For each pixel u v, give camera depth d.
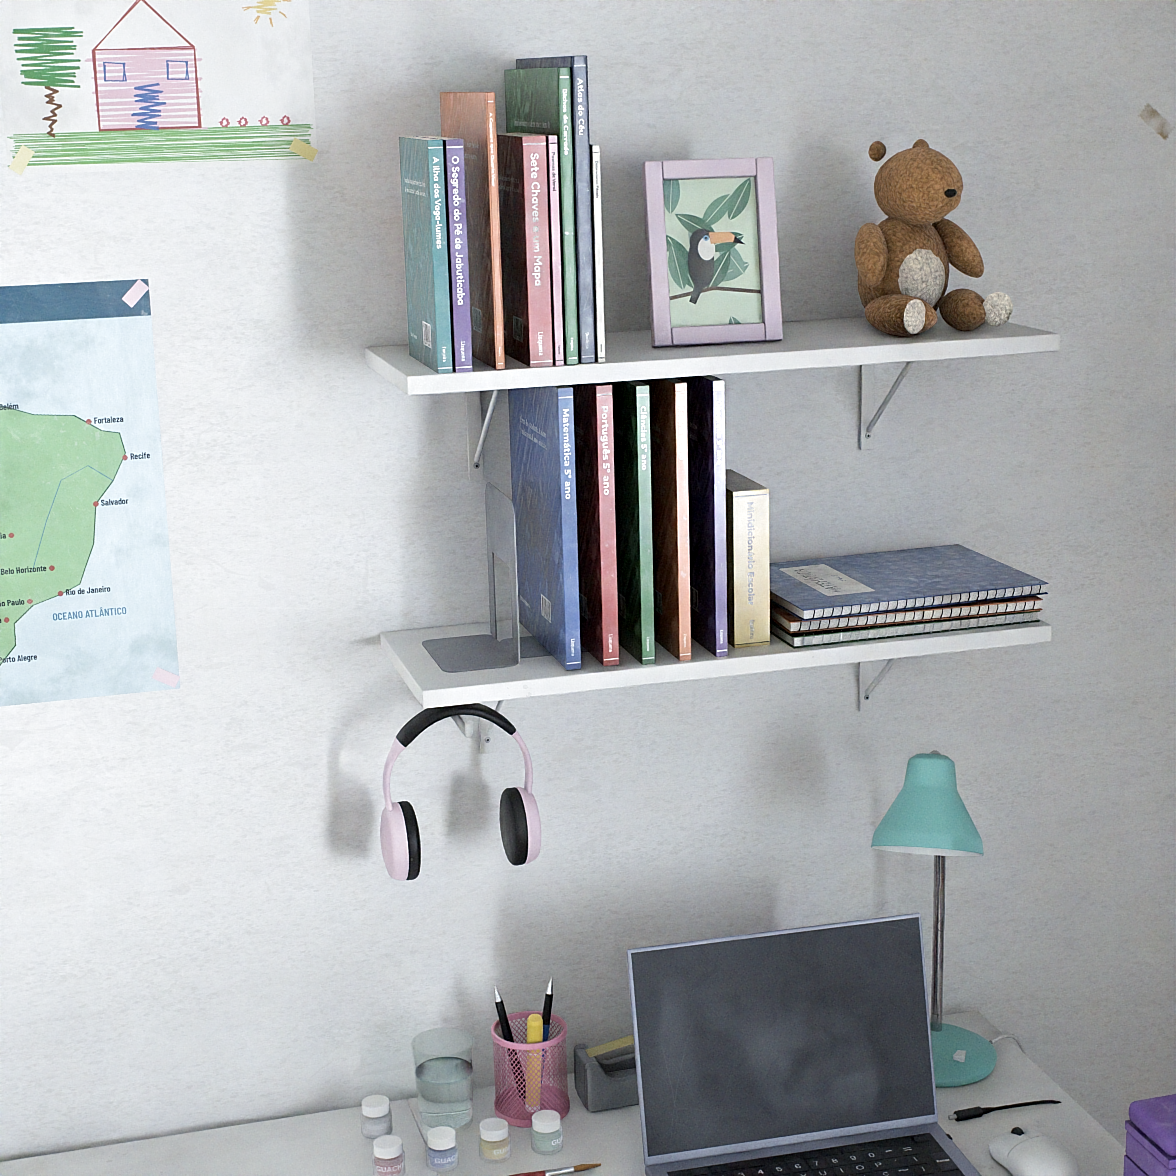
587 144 1.900
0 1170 2.166
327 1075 2.284
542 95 1.934
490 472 2.179
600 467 1.976
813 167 2.199
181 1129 2.253
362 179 2.075
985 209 2.263
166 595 2.115
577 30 2.099
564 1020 2.348
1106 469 2.376
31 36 1.960
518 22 2.082
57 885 2.154
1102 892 2.505
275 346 2.089
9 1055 2.182
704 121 2.156
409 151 1.943
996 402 2.319
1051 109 2.257
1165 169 2.310
